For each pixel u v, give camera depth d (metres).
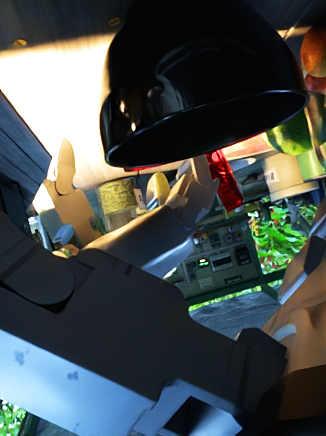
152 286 0.091
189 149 0.315
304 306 0.094
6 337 0.073
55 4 0.227
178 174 0.354
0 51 0.257
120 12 0.251
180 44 0.205
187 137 0.315
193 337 0.083
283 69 0.213
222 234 7.310
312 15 0.326
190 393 0.078
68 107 0.374
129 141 0.294
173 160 0.313
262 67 0.206
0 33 0.239
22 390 0.084
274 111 0.285
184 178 0.328
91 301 0.081
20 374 0.080
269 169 1.040
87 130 0.452
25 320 0.075
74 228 0.292
